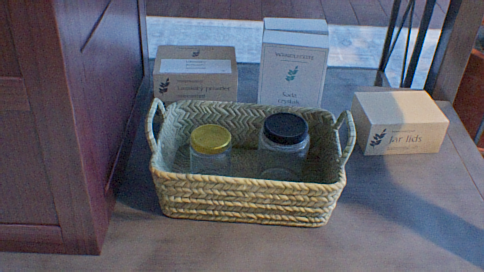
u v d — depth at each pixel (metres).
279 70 0.953
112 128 0.801
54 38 0.530
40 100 0.577
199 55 0.998
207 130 0.823
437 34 1.890
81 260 0.734
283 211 0.779
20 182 0.660
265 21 0.997
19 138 0.616
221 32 1.828
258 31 1.847
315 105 0.990
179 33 1.807
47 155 0.627
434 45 1.815
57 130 0.603
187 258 0.745
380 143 0.945
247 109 0.899
